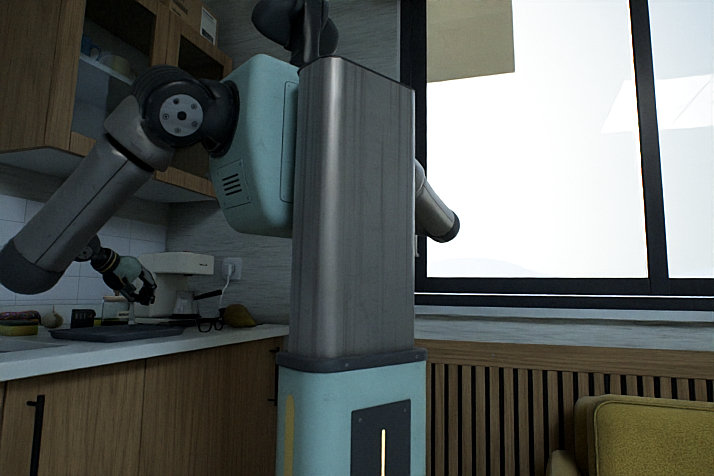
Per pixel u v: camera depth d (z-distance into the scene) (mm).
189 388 1178
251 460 1431
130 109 674
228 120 735
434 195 1151
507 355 1406
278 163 722
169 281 1571
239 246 1784
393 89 742
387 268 697
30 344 994
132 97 693
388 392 654
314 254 633
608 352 1317
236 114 740
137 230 1747
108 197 703
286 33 903
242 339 1342
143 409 1032
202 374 1228
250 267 1756
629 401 1070
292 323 652
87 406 897
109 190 697
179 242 1881
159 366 1083
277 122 727
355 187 668
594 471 1051
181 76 680
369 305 666
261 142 705
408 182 746
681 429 995
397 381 668
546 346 1373
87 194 690
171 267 1486
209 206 1856
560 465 1143
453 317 1486
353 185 666
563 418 1339
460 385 1446
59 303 1436
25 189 1353
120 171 689
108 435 940
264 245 1748
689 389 1248
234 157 744
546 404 1359
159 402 1078
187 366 1174
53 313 1300
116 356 920
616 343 1324
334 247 634
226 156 765
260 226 746
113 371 958
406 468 661
